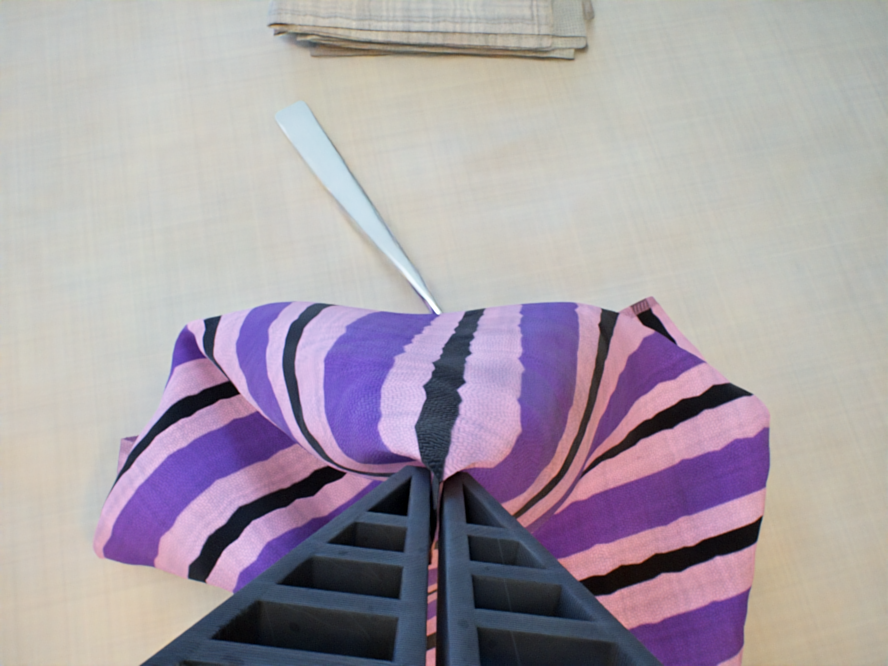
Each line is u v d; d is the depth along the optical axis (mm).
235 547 236
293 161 319
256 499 249
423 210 313
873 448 286
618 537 270
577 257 308
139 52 334
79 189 311
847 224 318
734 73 341
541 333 211
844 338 301
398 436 129
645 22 349
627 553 268
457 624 75
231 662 64
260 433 272
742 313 303
